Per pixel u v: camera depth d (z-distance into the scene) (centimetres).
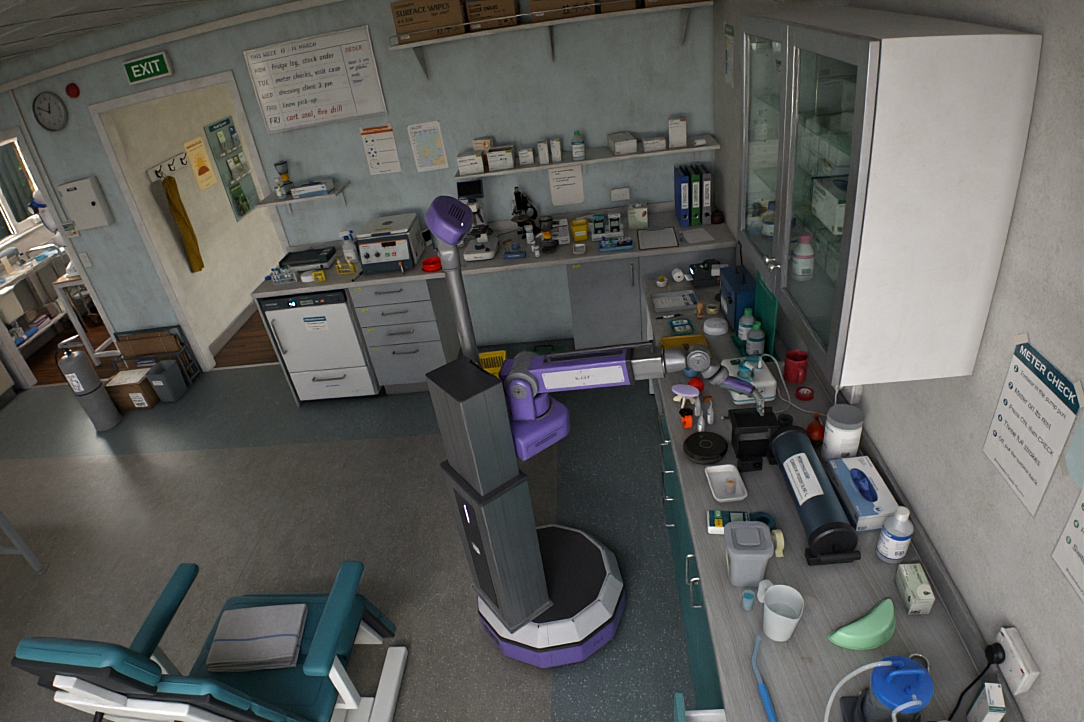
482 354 424.9
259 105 378.7
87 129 393.0
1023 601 110.5
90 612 291.2
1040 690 103.2
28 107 385.6
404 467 356.6
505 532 203.7
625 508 304.7
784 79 140.2
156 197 457.1
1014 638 110.8
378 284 371.2
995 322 116.8
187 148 498.2
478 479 190.8
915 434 155.5
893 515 152.8
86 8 241.9
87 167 407.9
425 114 377.2
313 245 428.5
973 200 106.9
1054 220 95.8
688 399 225.0
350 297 388.7
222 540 325.4
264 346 520.1
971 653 127.0
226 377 482.9
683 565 218.8
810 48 121.2
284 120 383.8
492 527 198.9
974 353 124.0
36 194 455.8
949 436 138.3
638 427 356.6
